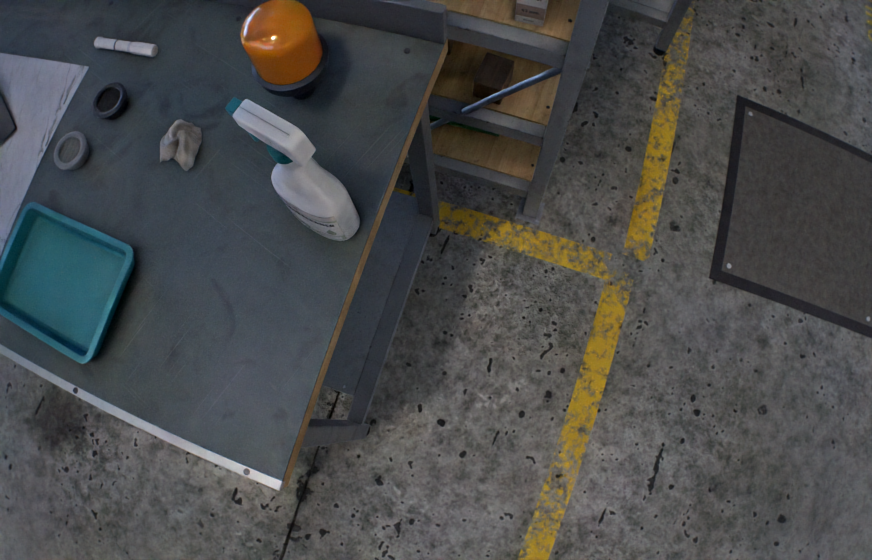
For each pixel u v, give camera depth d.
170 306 0.805
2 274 0.798
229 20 0.910
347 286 0.802
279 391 0.775
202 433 0.765
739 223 1.708
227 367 0.784
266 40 0.693
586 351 1.646
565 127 1.180
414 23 0.847
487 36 0.980
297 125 0.858
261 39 0.693
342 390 1.467
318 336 0.789
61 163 0.839
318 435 1.021
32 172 0.865
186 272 0.815
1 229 0.844
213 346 0.790
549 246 1.714
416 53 0.878
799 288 1.656
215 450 0.759
